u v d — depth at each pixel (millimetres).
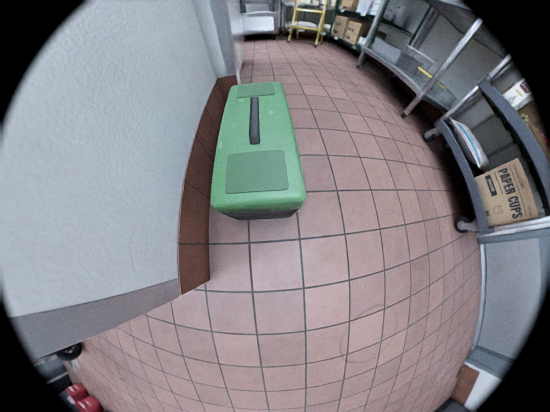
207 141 391
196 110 303
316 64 716
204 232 363
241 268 365
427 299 304
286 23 890
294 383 253
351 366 261
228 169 240
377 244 375
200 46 222
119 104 86
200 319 321
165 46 111
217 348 294
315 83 607
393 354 254
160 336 290
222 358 283
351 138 483
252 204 234
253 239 386
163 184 209
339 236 385
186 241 270
